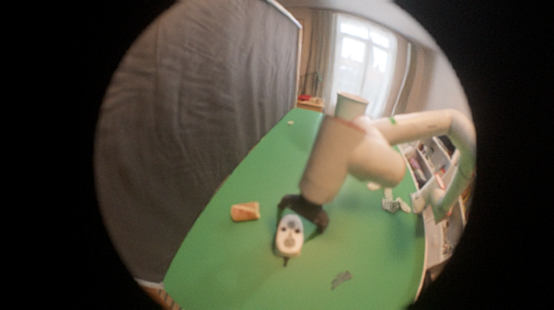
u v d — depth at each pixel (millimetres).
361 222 376
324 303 160
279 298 186
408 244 238
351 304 130
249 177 530
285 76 782
